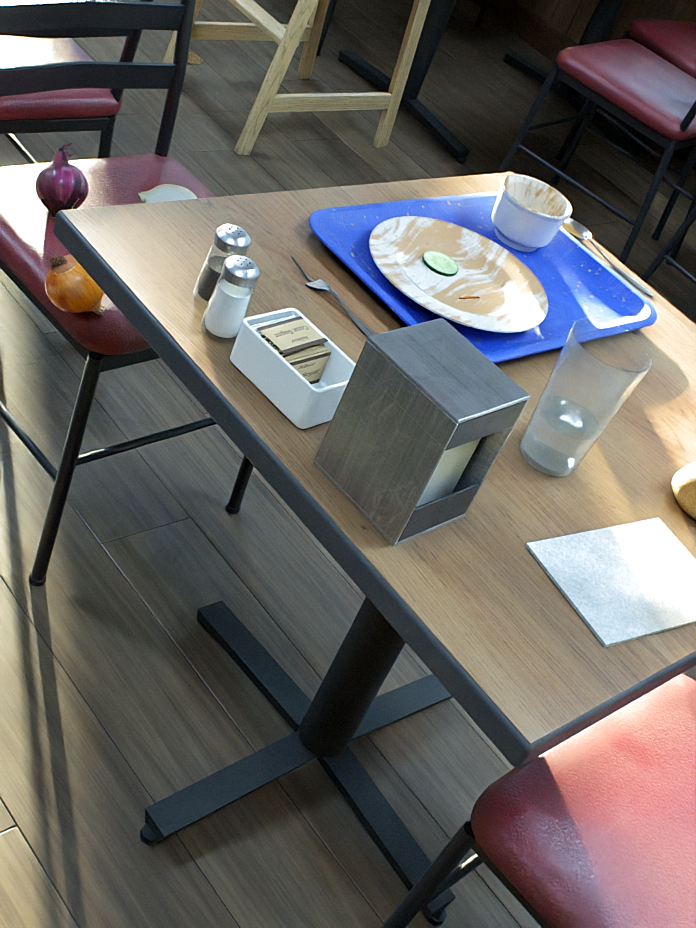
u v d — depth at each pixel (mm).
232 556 2116
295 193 1548
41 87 1829
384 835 1747
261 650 1923
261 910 1645
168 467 2227
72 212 1341
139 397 2344
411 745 1944
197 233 1398
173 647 1924
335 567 2185
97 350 1669
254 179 3141
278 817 1761
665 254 3155
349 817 1803
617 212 3260
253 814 1750
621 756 1391
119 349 1677
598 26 4111
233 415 1185
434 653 1050
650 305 1617
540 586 1147
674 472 1373
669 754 1419
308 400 1173
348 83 3806
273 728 1875
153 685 1857
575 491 1280
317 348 1229
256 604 2053
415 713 1973
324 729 1764
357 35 4133
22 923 1521
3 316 2383
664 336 1608
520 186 1659
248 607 2041
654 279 3524
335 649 2039
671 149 3125
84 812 1661
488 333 1451
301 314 1253
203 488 2218
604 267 1654
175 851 1665
